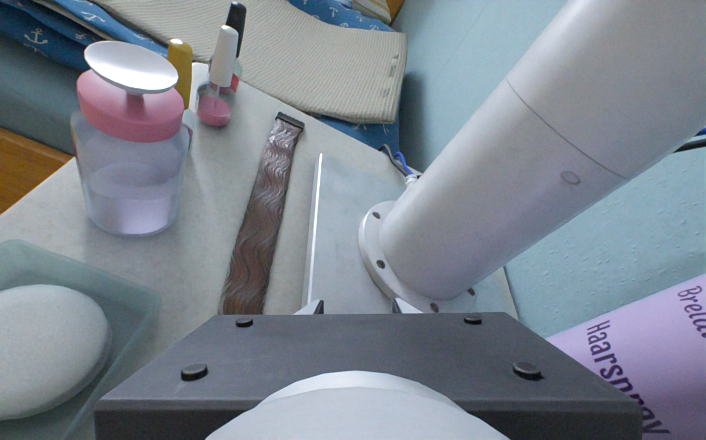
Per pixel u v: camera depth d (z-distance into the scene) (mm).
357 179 333
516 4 655
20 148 550
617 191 317
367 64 892
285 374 79
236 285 218
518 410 65
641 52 134
